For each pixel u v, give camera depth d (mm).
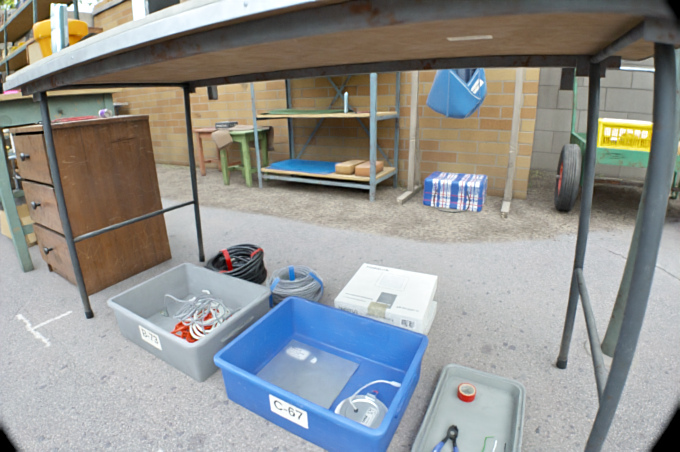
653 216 296
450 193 2073
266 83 3009
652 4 212
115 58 549
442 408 718
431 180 2105
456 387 773
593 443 381
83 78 624
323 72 963
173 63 728
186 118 1256
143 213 1353
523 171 2195
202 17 386
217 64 802
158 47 488
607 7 231
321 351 900
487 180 2166
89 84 925
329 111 2580
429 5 298
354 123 2699
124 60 538
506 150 2212
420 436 631
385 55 750
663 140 276
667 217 1817
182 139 3778
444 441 631
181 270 1161
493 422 672
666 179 283
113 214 1242
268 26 386
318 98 2796
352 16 335
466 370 789
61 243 1145
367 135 2673
